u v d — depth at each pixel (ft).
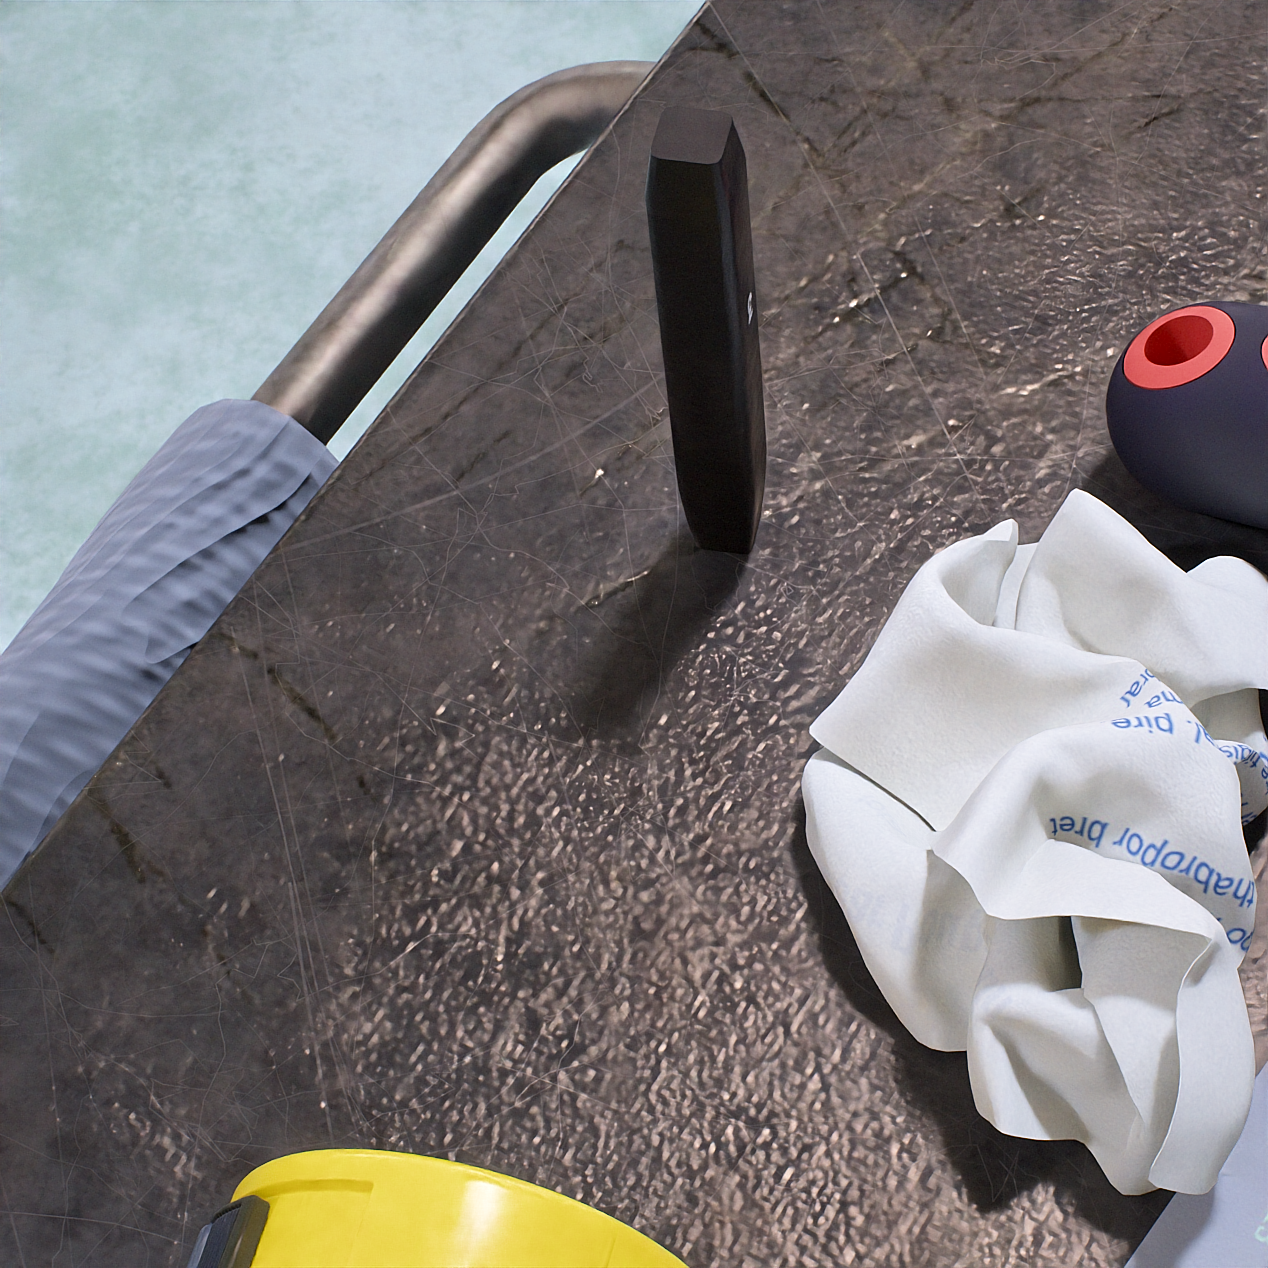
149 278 4.953
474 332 1.313
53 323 4.913
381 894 1.157
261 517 1.486
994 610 1.163
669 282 1.098
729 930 1.138
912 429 1.266
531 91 1.632
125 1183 1.096
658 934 1.139
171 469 1.485
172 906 1.161
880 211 1.336
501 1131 1.098
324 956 1.144
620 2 5.239
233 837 1.176
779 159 1.358
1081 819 1.080
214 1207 1.089
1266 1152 1.064
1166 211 1.325
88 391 4.826
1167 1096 1.029
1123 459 1.203
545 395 1.290
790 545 1.237
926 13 1.403
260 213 5.018
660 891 1.150
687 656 1.209
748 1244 1.066
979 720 1.125
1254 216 1.319
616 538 1.245
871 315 1.303
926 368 1.284
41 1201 1.095
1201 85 1.365
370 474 1.273
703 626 1.217
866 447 1.263
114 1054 1.126
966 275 1.312
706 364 1.132
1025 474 1.249
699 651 1.210
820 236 1.330
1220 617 1.129
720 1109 1.097
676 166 1.051
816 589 1.224
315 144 5.098
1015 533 1.166
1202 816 1.058
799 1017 1.115
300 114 5.140
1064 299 1.300
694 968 1.130
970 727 1.127
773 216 1.339
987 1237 1.062
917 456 1.258
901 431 1.266
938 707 1.128
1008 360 1.284
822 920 1.138
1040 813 1.073
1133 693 1.099
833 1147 1.085
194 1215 1.087
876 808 1.122
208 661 1.224
